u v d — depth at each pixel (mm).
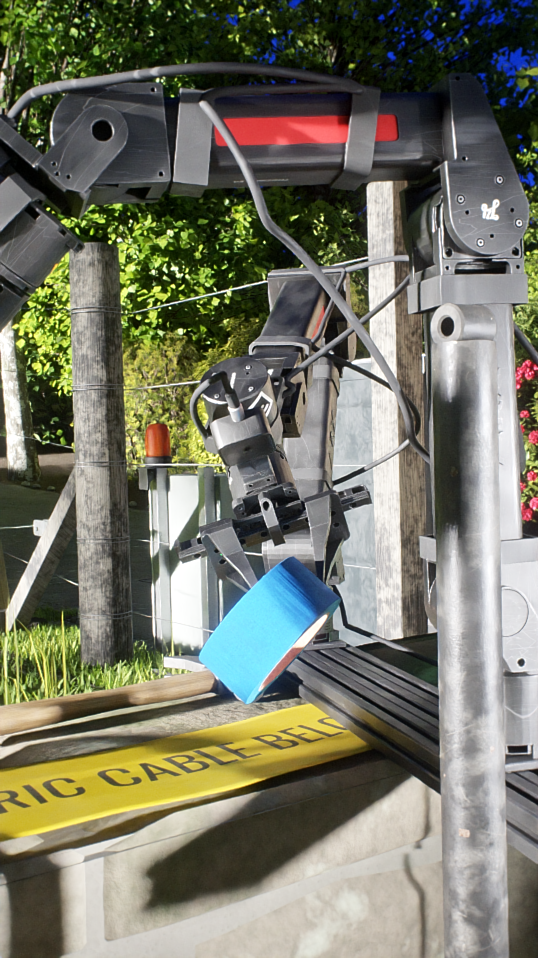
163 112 653
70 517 3265
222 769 840
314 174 698
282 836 794
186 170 655
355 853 836
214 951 777
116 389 3063
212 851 758
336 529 912
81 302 3031
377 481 2140
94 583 3055
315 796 813
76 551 12231
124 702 1015
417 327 2114
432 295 714
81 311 3023
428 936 892
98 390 3035
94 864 712
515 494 722
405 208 758
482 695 539
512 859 970
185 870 745
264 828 784
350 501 906
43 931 682
